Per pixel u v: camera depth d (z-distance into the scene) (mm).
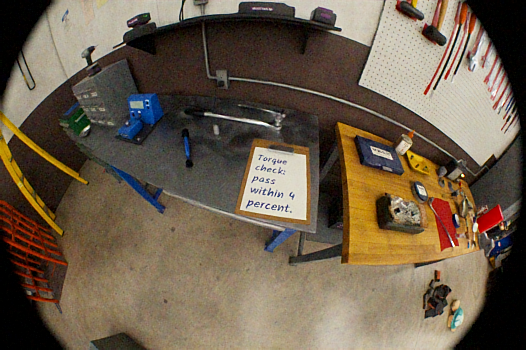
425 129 561
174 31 538
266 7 313
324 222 1103
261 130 656
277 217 427
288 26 469
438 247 312
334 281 974
